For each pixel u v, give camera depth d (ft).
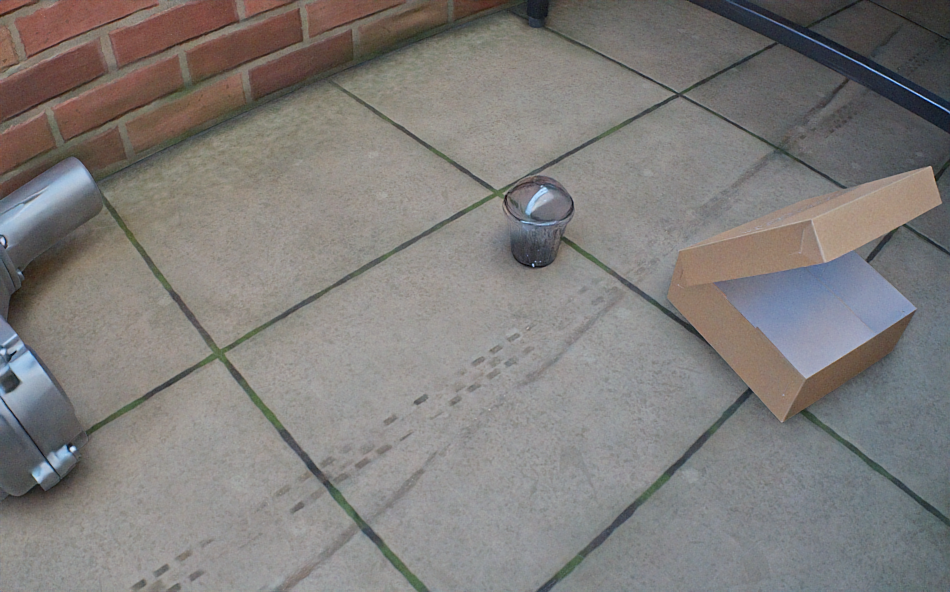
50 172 2.787
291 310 2.941
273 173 3.572
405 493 2.387
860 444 2.521
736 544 2.258
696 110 4.075
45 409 2.013
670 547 2.257
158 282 3.035
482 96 4.095
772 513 2.334
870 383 2.721
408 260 3.154
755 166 3.713
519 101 4.067
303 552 2.224
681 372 2.759
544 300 3.007
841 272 2.987
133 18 3.191
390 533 2.284
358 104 4.021
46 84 3.051
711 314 2.786
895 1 5.655
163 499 2.325
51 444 2.054
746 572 2.187
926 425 2.572
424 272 3.105
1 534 2.171
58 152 3.287
